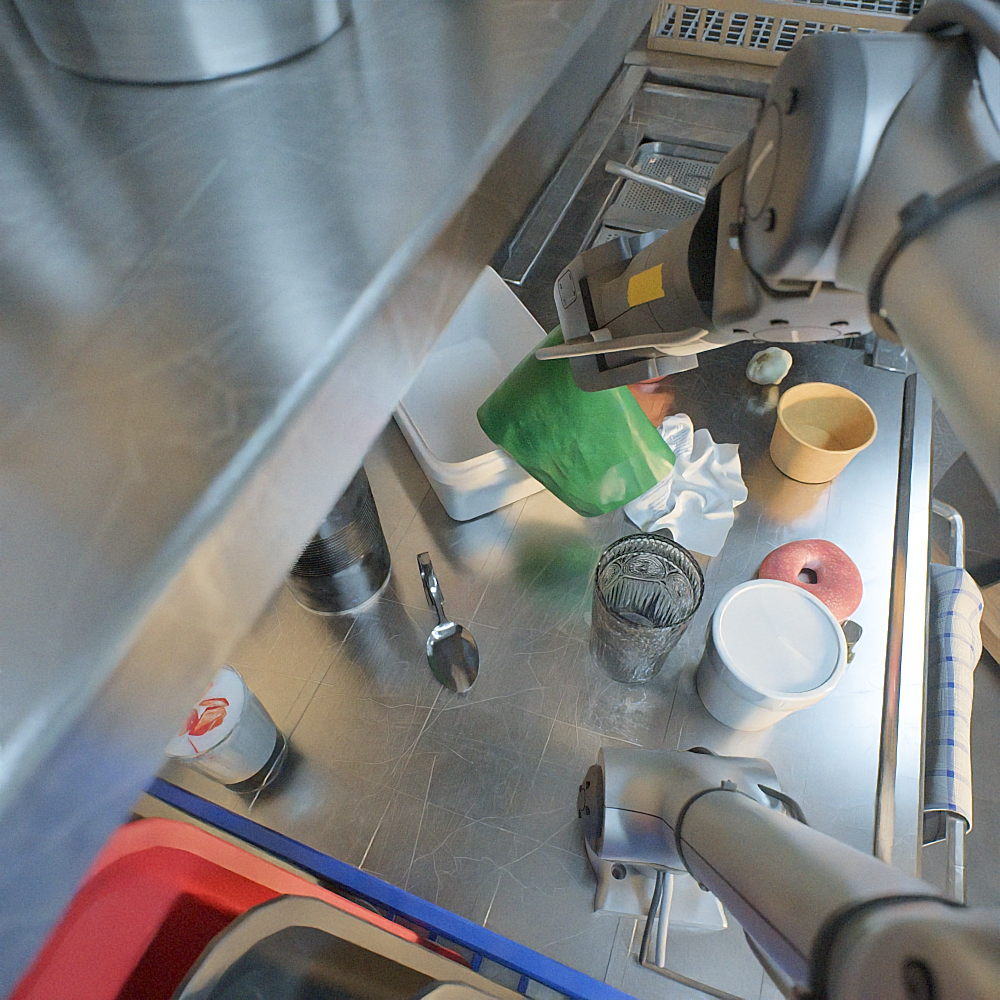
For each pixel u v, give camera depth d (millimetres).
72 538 94
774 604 512
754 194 207
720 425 754
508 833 515
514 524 680
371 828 519
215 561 100
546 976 383
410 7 203
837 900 173
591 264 399
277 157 153
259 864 322
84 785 88
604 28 209
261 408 108
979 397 124
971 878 1251
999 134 157
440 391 789
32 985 262
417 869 503
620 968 465
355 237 135
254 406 108
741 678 477
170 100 170
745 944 473
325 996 299
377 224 137
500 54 183
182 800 440
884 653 596
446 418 764
